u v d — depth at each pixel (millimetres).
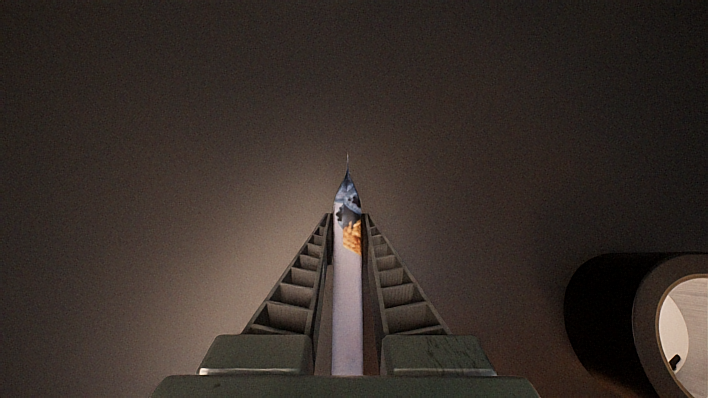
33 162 199
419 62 227
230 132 208
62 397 161
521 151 208
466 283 182
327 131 209
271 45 229
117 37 229
